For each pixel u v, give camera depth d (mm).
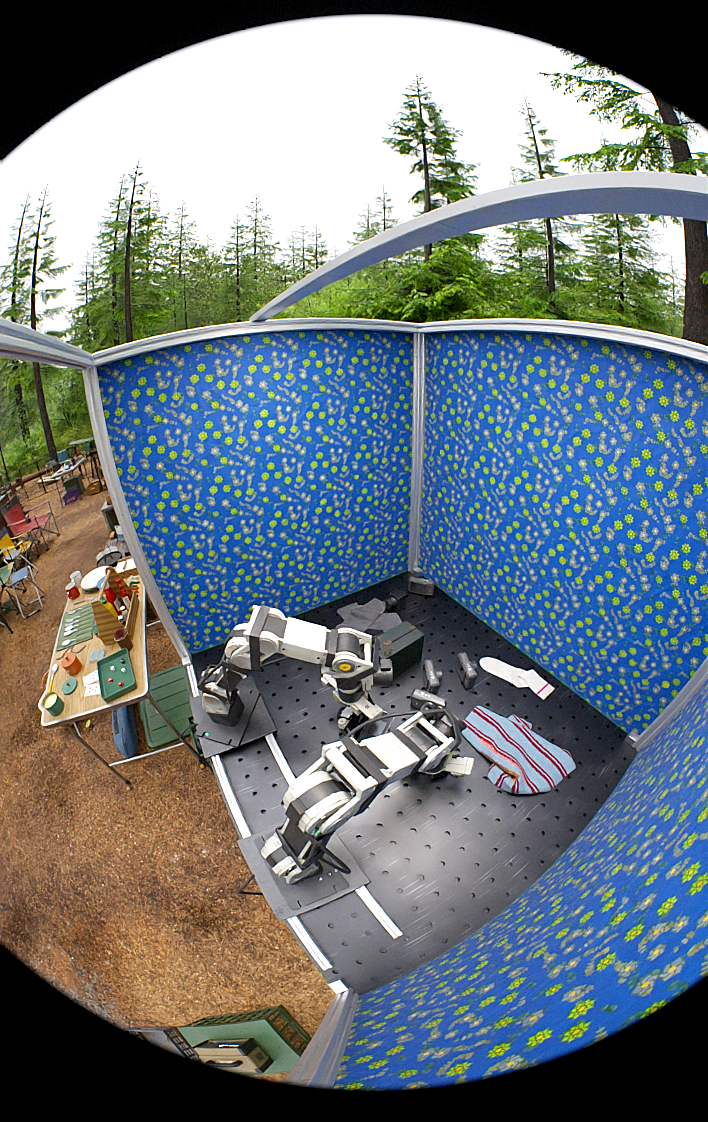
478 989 115
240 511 871
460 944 290
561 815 512
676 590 500
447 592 1226
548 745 660
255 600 1025
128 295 7124
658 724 544
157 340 529
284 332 703
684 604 487
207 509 814
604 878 205
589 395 556
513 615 963
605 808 466
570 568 743
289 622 610
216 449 758
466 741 725
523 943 178
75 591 1483
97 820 939
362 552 1185
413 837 525
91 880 620
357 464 1011
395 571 1326
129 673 1093
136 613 1404
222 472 794
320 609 1173
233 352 664
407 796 612
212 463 768
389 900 400
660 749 437
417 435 1048
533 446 732
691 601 470
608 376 501
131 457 639
